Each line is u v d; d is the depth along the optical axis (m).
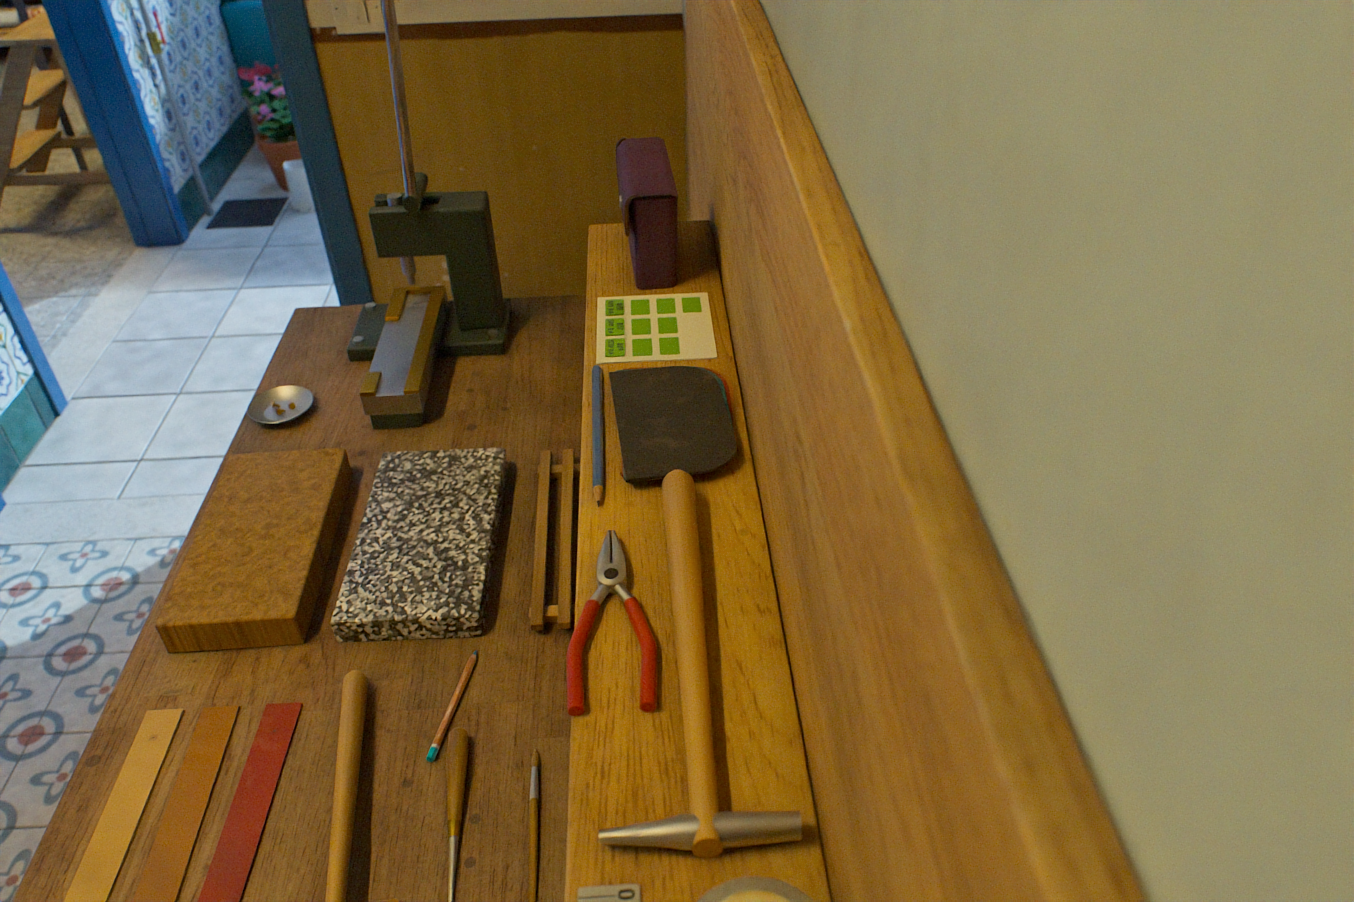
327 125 1.801
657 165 0.891
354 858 0.803
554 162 1.876
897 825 0.324
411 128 1.824
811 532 0.470
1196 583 0.177
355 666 0.957
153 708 0.924
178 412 2.782
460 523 1.066
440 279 2.011
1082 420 0.221
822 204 0.448
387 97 1.788
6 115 3.469
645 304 0.877
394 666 0.956
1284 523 0.152
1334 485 0.140
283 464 1.136
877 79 0.388
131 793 0.851
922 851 0.294
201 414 2.772
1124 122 0.195
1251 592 0.161
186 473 2.570
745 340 0.729
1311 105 0.141
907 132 0.350
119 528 2.412
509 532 1.098
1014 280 0.257
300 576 0.996
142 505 2.476
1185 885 0.186
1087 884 0.201
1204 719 0.177
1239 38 0.157
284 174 3.861
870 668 0.354
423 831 0.821
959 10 0.289
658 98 1.813
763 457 0.652
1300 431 0.147
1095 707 0.221
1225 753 0.171
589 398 0.770
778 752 0.520
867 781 0.369
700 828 0.469
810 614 0.485
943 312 0.318
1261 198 0.154
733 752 0.520
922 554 0.278
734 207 0.762
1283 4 0.146
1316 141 0.141
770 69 0.593
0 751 1.923
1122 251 0.199
